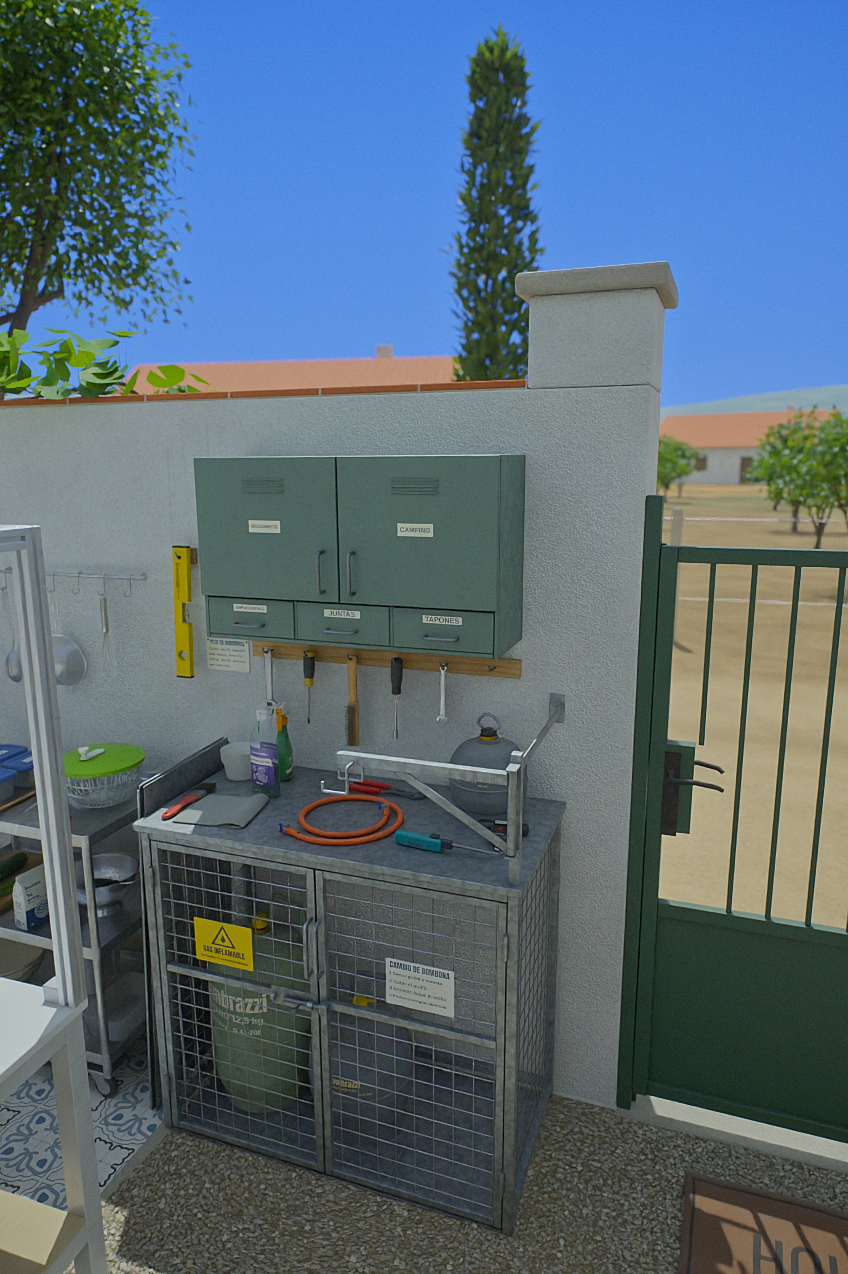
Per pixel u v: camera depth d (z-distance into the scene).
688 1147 2.276
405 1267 1.943
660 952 2.290
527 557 2.179
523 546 2.171
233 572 2.194
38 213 4.456
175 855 2.358
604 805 2.240
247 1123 2.357
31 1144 2.295
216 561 2.205
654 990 2.318
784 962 2.178
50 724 1.601
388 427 2.241
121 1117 2.387
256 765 2.298
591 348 2.024
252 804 2.219
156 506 2.546
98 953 2.324
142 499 2.559
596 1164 2.223
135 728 2.745
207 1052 2.647
